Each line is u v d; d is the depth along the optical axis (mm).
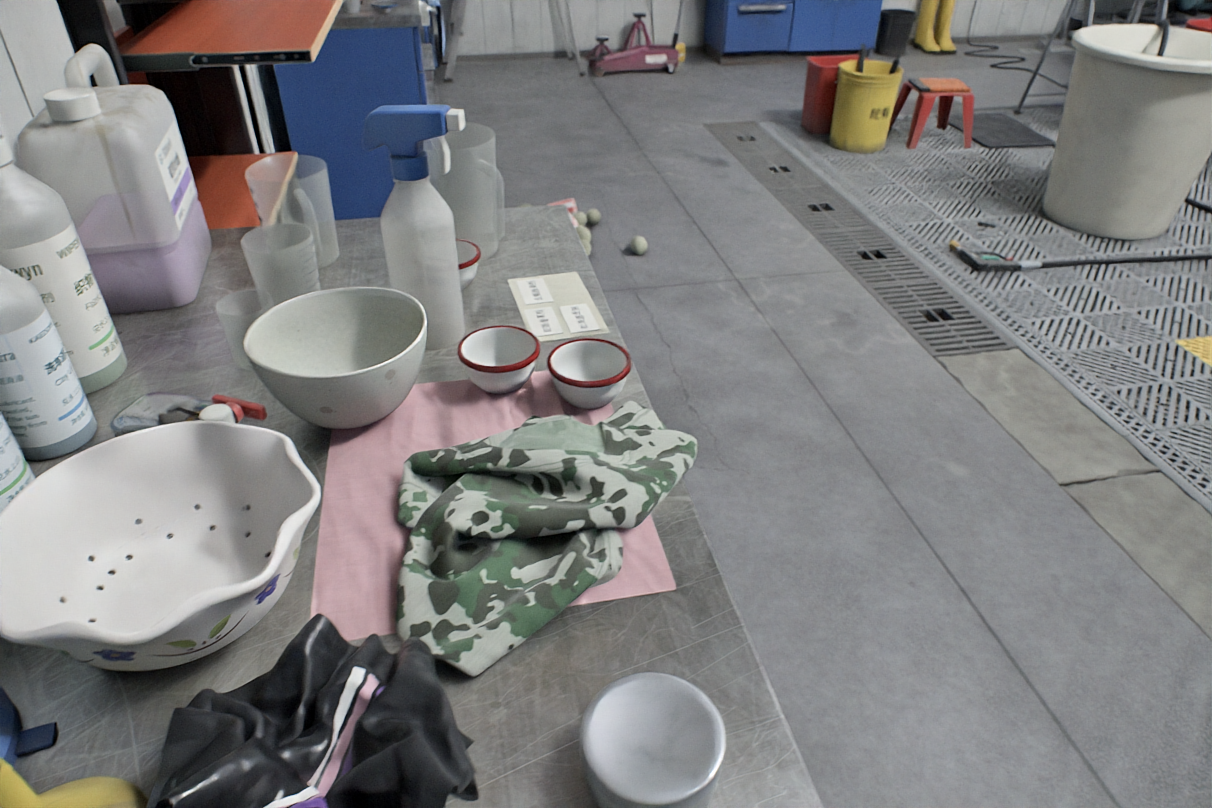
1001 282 2862
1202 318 2663
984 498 1942
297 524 507
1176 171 2969
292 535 501
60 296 718
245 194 1786
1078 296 2784
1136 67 2809
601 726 459
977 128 4298
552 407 760
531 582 576
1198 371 2402
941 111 4252
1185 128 2858
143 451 580
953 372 2389
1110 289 2829
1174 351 2496
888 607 1670
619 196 3492
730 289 2803
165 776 426
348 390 659
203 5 1631
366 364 783
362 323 779
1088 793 1349
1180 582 1729
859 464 2042
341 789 430
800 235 3175
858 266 2958
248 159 1971
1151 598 1692
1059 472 2022
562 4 5342
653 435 716
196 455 593
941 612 1660
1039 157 3961
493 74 5165
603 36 5406
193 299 920
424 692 466
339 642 518
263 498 591
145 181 826
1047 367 2419
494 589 570
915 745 1419
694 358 2440
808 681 1524
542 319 892
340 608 565
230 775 395
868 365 2416
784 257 3013
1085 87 3000
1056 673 1541
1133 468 2037
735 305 2710
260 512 594
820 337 2545
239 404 663
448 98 4711
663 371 2382
